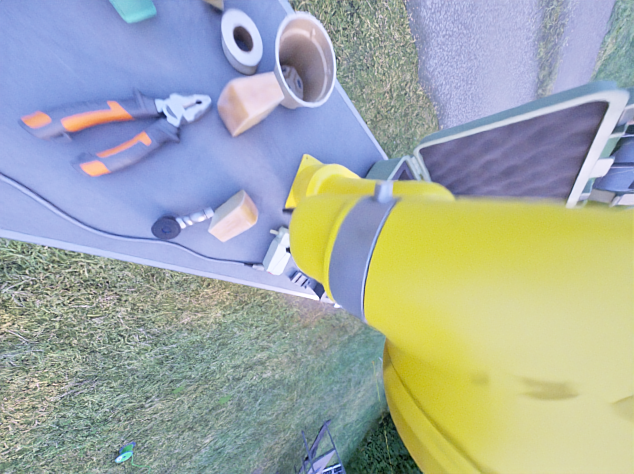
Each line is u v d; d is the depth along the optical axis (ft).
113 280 2.407
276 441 6.481
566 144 0.867
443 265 0.168
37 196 0.676
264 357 4.519
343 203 0.315
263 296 3.796
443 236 0.179
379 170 1.356
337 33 2.694
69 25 0.596
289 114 1.012
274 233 1.154
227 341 3.744
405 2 3.045
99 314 2.469
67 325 2.347
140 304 2.645
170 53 0.716
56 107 0.595
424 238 0.189
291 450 7.366
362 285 0.226
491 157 1.074
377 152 1.453
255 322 3.942
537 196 1.180
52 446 2.796
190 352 3.387
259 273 1.299
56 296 2.191
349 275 0.240
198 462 4.581
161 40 0.695
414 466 10.230
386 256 0.207
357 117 1.241
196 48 0.746
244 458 5.707
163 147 0.800
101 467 3.314
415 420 0.207
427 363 0.191
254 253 1.219
